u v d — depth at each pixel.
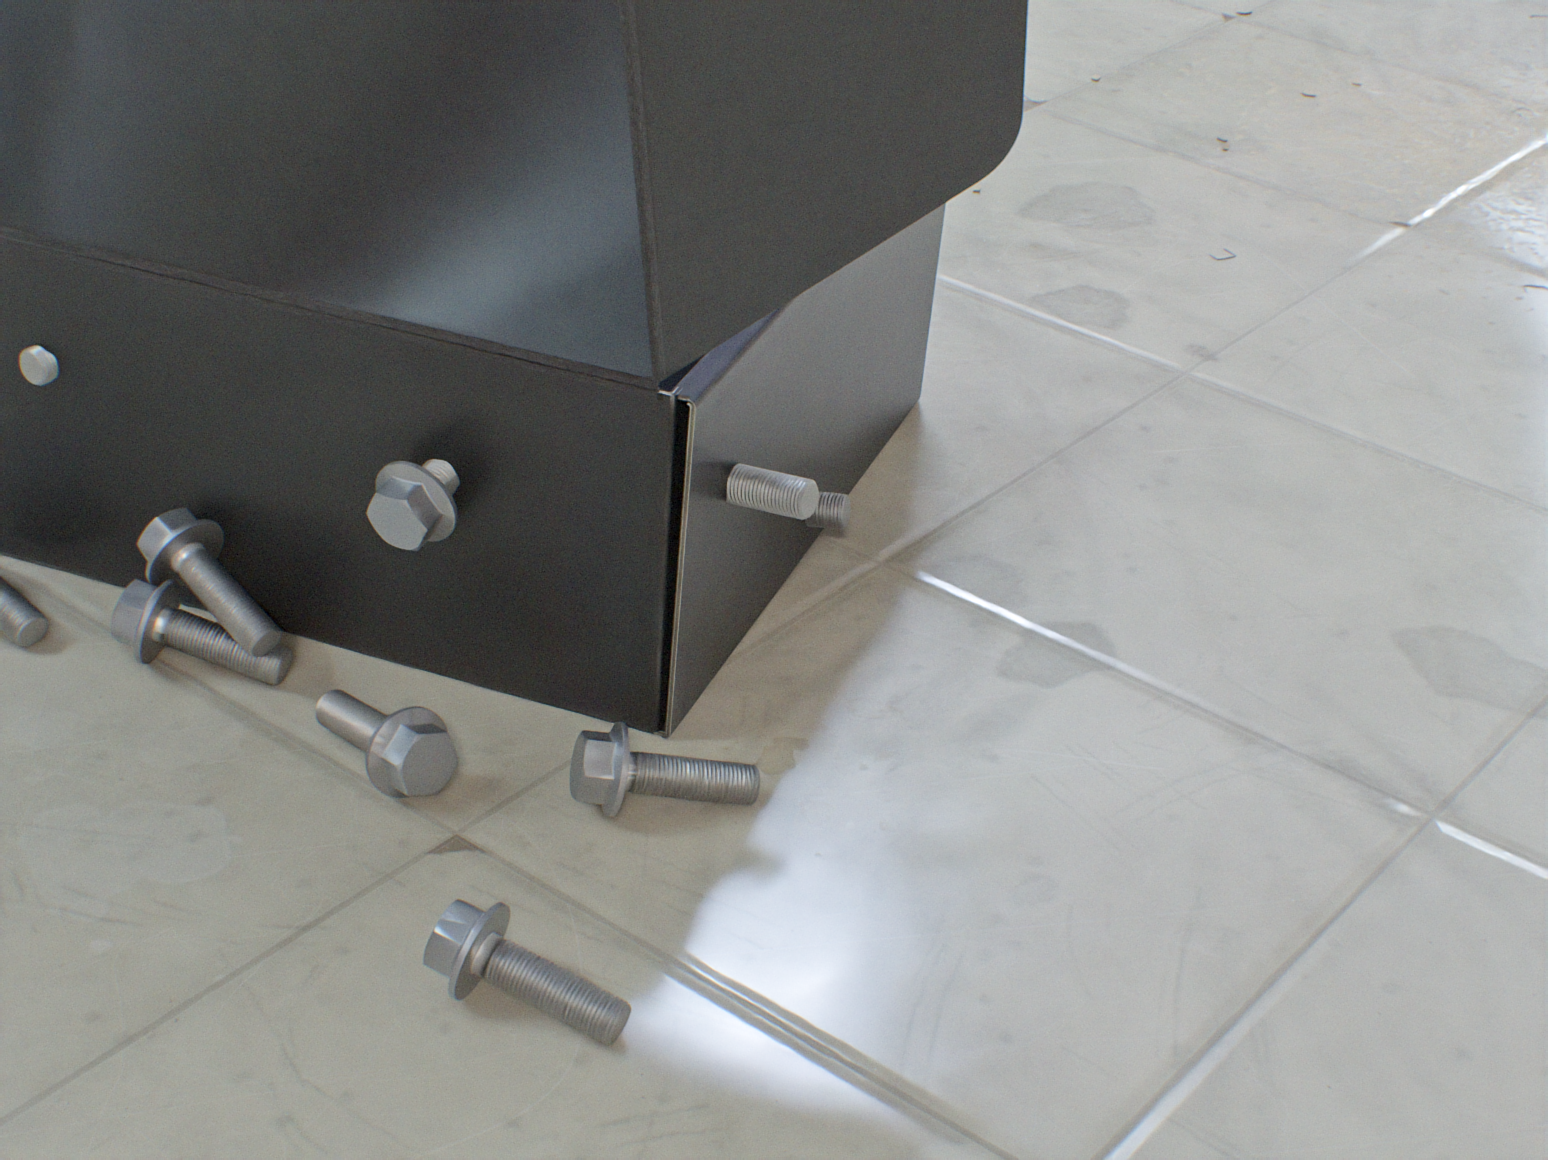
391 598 0.735
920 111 0.646
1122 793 0.717
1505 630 0.809
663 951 0.643
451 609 0.728
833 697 0.749
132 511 0.755
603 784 0.677
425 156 0.636
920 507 0.852
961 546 0.831
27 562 0.783
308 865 0.663
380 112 0.630
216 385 0.719
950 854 0.686
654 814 0.693
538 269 0.650
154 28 0.639
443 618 0.731
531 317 0.664
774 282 0.660
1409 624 0.808
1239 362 0.967
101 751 0.700
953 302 0.997
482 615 0.725
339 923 0.644
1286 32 1.317
